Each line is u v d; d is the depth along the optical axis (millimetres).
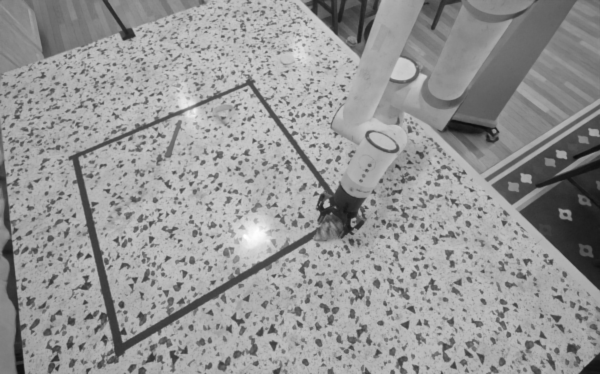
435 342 648
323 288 708
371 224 784
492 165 1687
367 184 594
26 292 718
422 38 2249
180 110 996
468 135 1794
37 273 740
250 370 630
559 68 2059
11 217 817
